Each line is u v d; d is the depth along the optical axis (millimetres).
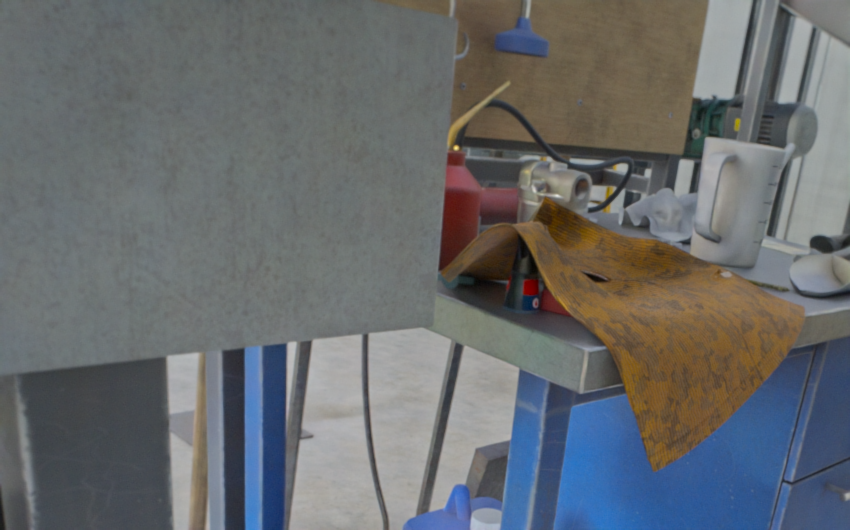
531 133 1183
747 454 1313
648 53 1517
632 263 1077
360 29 607
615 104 1503
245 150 579
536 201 1073
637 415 811
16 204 494
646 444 832
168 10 516
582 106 1448
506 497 890
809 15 2906
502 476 2018
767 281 1196
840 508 1459
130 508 663
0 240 495
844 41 2850
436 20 648
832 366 1233
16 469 608
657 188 1740
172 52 525
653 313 849
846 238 1477
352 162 639
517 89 1336
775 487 1293
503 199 1225
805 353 1194
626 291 914
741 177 1206
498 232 785
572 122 1444
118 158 524
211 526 1289
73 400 605
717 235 1229
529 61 1334
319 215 635
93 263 535
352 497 2322
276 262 623
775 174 1222
